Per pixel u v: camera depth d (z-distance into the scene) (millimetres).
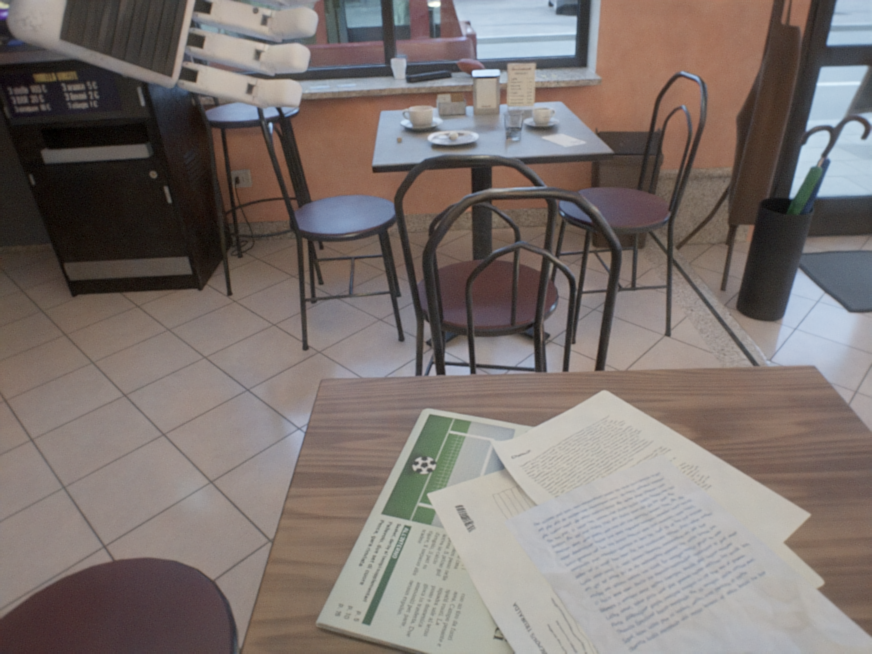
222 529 1585
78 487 1733
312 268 2510
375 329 2404
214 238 2929
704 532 618
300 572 601
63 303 2708
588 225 2064
